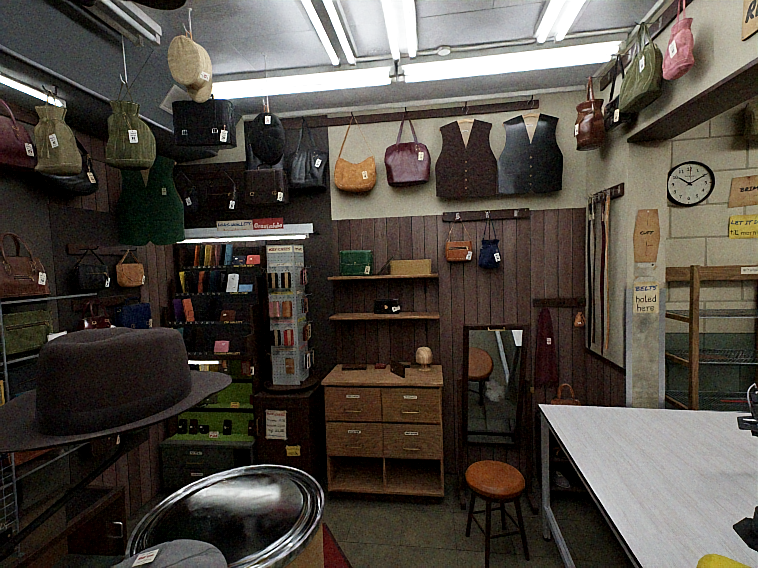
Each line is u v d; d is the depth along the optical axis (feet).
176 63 5.819
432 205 9.651
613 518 4.302
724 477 5.052
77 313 7.592
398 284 9.899
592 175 8.783
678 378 9.176
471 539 7.720
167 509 4.255
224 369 10.506
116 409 1.715
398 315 9.343
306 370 9.858
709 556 1.695
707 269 7.702
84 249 7.586
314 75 7.775
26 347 6.102
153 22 6.200
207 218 10.446
